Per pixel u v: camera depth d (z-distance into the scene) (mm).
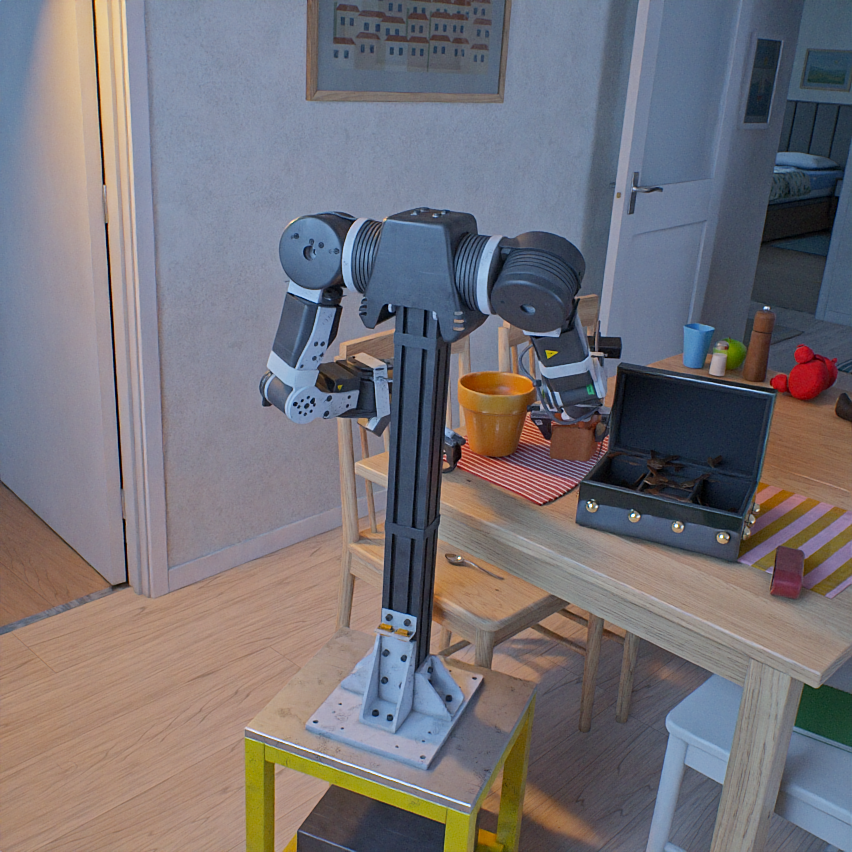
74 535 2858
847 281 6032
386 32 2691
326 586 2788
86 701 2248
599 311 3917
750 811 1386
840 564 1480
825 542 1547
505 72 3078
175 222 2397
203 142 2389
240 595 2716
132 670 2367
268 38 2437
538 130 3308
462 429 1922
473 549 1668
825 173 9343
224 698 2288
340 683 1571
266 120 2503
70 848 1842
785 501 1686
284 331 1385
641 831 1968
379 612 2676
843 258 6018
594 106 3498
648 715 2321
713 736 1547
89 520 2743
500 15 2998
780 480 1775
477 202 3189
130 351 2440
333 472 3064
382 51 2701
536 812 2001
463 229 1269
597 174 3633
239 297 2603
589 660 2180
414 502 1407
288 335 1379
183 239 2427
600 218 3731
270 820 1541
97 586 2716
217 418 2668
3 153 2678
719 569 1445
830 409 2170
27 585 2700
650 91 3428
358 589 2783
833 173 9473
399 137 2855
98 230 2370
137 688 2303
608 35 3437
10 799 1949
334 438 3023
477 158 3127
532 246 1218
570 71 3341
